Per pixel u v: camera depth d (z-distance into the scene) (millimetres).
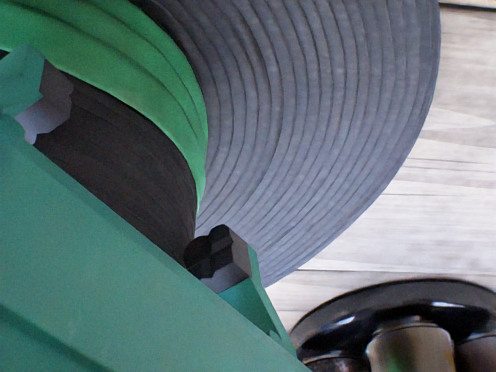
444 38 254
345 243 357
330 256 366
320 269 377
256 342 161
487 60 264
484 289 409
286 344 196
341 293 400
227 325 153
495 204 340
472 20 249
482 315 397
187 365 131
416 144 300
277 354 168
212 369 138
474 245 369
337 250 362
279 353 170
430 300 382
